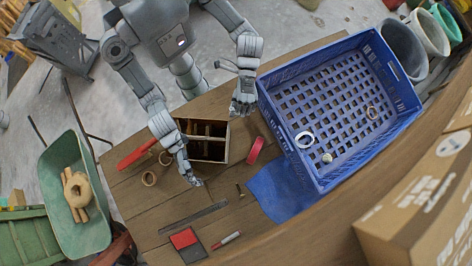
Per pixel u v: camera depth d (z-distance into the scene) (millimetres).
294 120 820
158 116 477
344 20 1873
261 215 768
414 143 213
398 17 1940
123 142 807
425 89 1747
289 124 817
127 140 809
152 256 726
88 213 1180
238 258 190
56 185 1121
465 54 1198
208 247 742
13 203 1268
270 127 802
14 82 1728
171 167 794
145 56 1763
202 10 1850
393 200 179
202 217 763
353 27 1861
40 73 1753
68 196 995
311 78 868
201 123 752
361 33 714
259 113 835
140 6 423
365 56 868
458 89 232
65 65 1341
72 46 1304
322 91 843
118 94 1698
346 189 204
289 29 1826
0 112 1463
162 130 478
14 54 1766
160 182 783
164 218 758
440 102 225
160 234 744
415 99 679
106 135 1631
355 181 206
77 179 1045
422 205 131
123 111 1671
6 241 465
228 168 799
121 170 736
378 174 206
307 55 677
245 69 476
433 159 180
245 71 471
